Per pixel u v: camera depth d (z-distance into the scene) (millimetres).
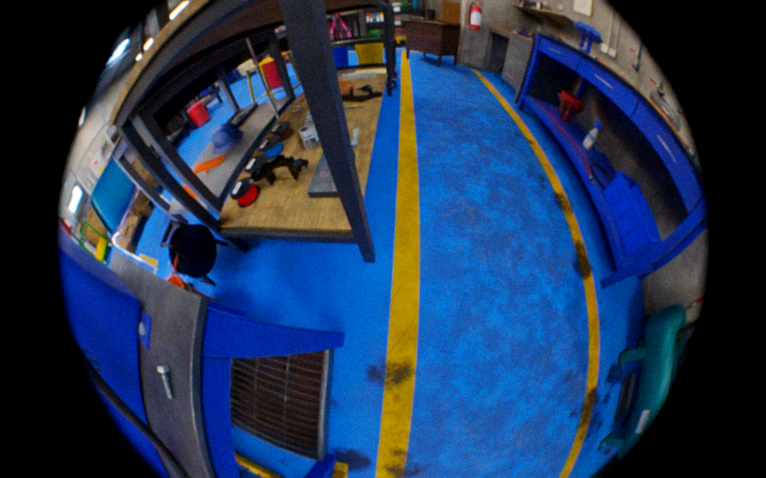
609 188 593
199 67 367
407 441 446
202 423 70
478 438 417
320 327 659
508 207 849
